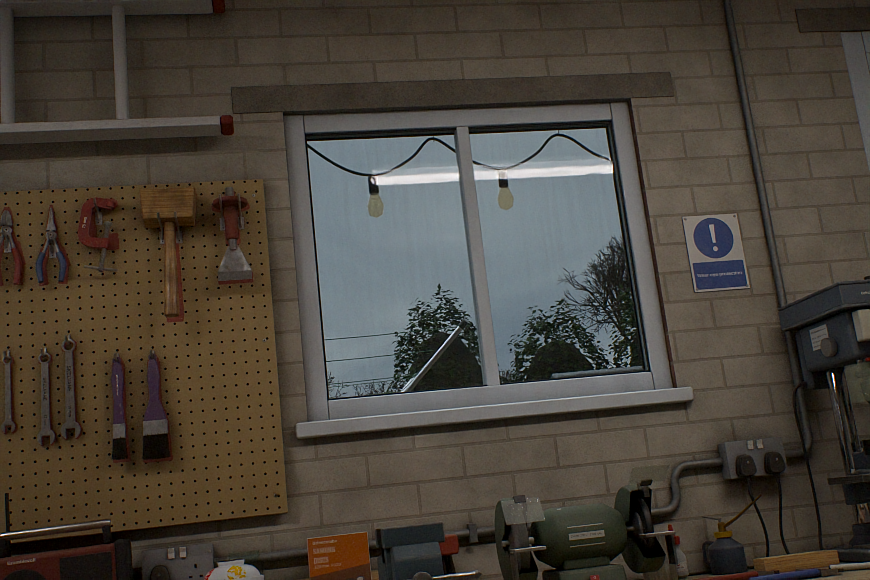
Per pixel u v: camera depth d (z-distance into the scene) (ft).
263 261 7.887
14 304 7.522
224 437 7.533
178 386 7.567
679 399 8.154
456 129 8.582
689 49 9.013
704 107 8.901
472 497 7.796
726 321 8.463
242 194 7.986
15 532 6.837
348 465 7.707
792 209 8.802
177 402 7.539
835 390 7.967
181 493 7.394
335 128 8.393
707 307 8.466
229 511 7.417
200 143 8.114
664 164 8.712
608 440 8.069
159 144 8.060
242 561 6.432
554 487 7.913
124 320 7.618
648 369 8.358
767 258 8.656
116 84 7.870
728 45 9.084
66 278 7.622
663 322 8.444
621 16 8.983
